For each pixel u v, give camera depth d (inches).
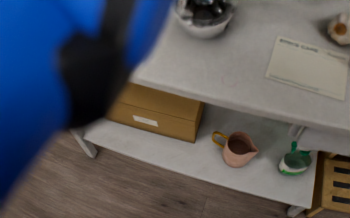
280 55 23.57
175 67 24.25
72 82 5.81
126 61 6.65
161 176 50.67
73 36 6.12
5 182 4.60
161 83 23.49
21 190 51.10
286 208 43.86
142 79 24.01
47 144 5.87
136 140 46.80
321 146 22.74
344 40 22.45
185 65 24.25
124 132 47.95
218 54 24.54
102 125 49.20
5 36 5.19
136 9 6.01
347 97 20.27
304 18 25.76
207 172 42.01
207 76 23.31
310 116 19.86
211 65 23.93
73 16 6.48
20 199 49.96
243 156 39.19
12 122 4.65
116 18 6.15
